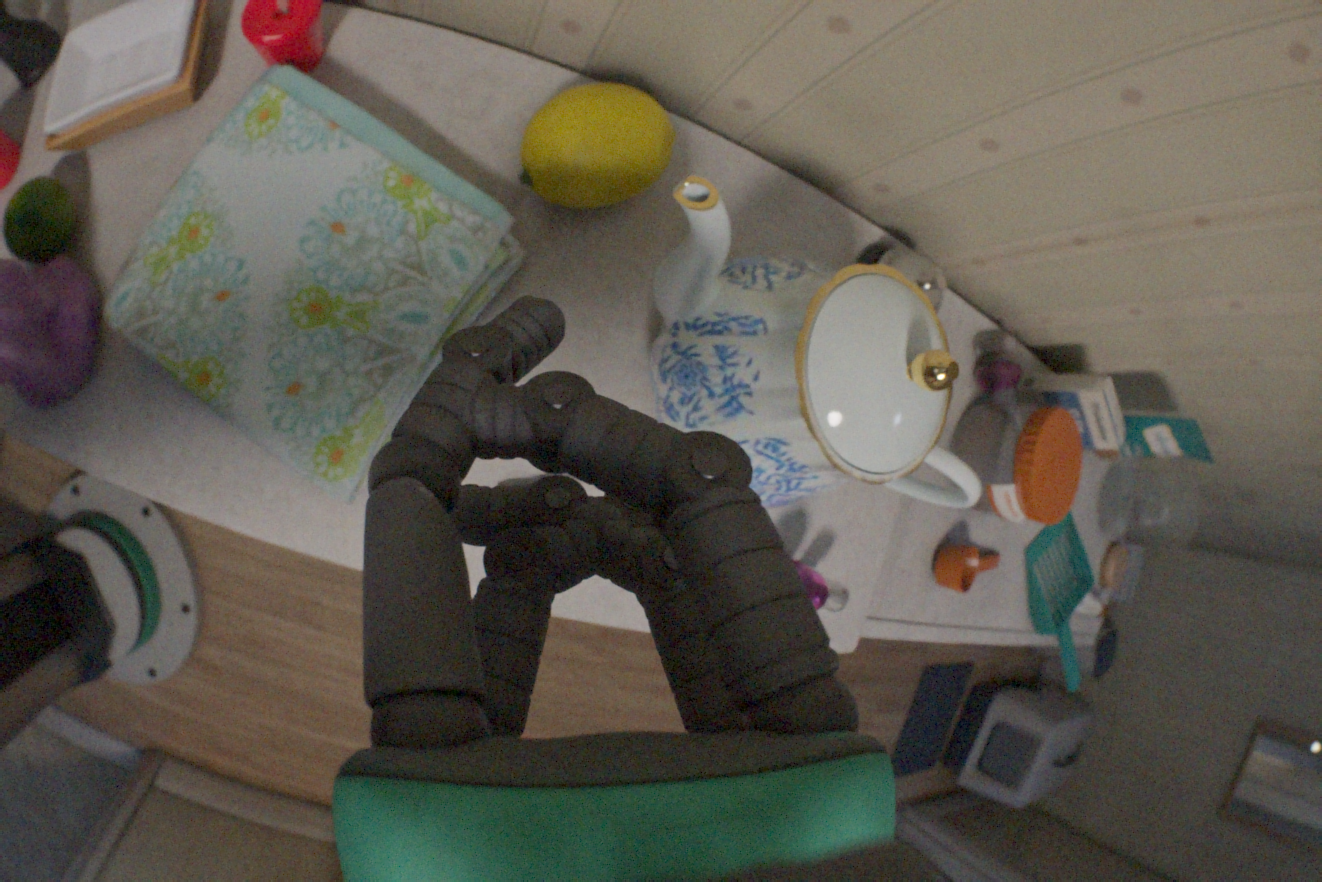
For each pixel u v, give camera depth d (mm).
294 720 930
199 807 717
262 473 262
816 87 291
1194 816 999
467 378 111
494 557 125
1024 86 215
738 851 55
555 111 254
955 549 464
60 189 161
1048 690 1704
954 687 1679
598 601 344
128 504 742
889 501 430
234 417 221
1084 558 578
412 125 279
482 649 109
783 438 244
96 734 697
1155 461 757
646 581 131
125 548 701
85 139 171
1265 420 397
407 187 246
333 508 280
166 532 781
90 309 193
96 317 200
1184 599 1420
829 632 416
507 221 270
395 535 84
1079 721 1452
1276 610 1019
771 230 374
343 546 283
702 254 221
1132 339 421
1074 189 276
